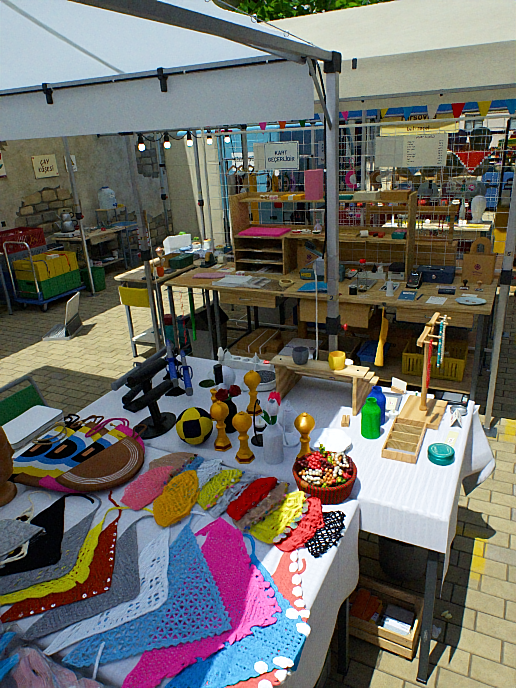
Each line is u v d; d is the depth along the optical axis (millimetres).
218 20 1208
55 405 3893
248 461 1803
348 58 2429
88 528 1537
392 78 2361
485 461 2141
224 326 4411
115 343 5015
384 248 4059
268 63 2097
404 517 1565
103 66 2361
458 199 6649
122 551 1448
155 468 1766
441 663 1876
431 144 3600
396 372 3680
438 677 1833
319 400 2192
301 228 4175
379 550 2272
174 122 2408
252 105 2216
